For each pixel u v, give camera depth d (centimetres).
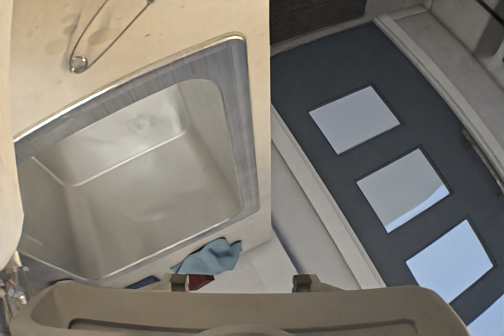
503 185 148.9
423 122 164.4
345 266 136.4
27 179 65.2
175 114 85.1
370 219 146.0
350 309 15.5
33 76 28.8
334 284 133.8
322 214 143.7
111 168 89.7
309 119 166.7
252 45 40.7
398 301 15.9
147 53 34.4
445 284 134.1
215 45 37.5
